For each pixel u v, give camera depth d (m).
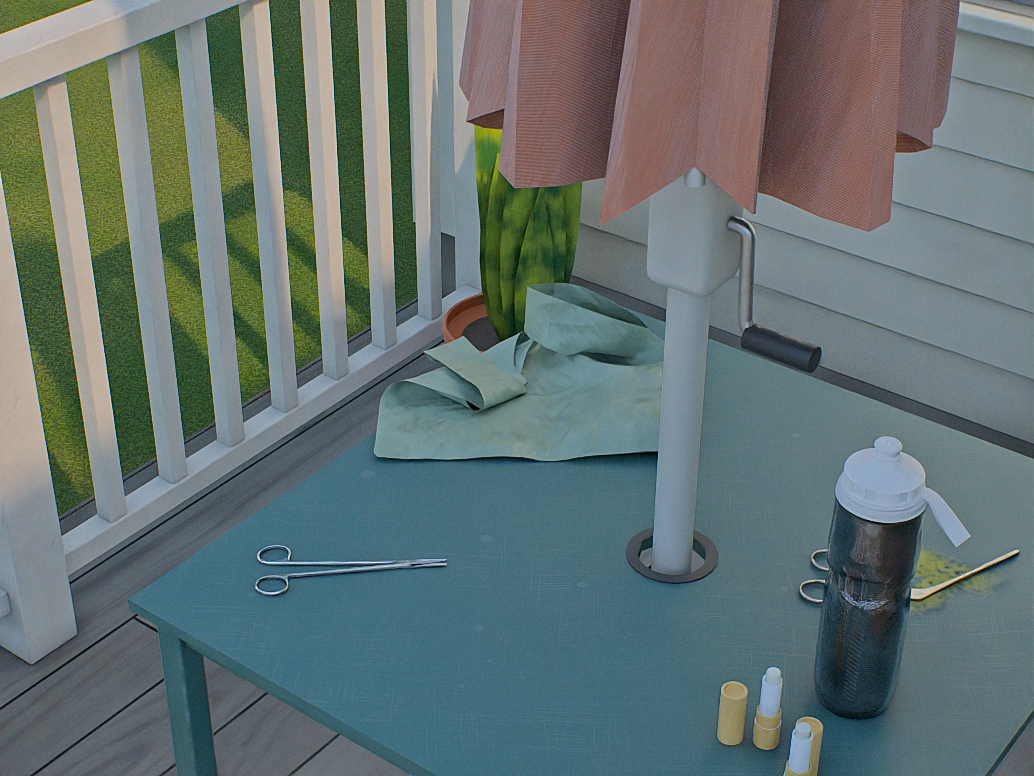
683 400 1.561
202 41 2.504
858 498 1.374
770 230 2.971
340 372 3.031
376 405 3.203
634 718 1.490
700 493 1.761
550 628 1.587
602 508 1.739
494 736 1.471
